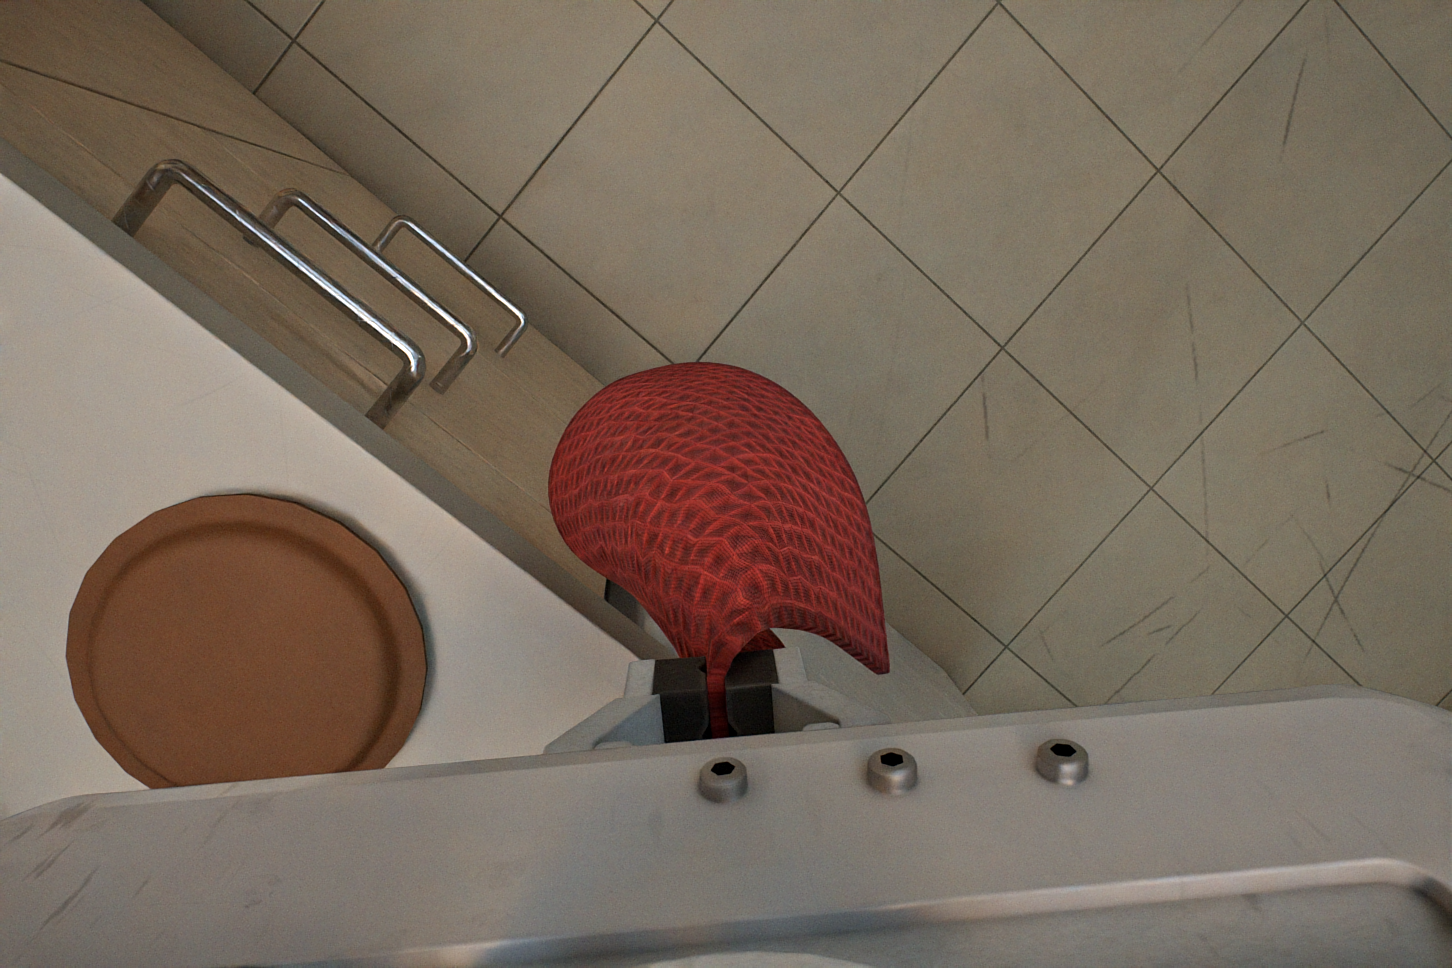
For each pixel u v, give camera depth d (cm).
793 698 15.8
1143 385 131.1
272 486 31.7
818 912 9.6
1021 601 136.1
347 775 12.9
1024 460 131.6
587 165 117.5
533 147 116.4
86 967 9.6
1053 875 9.9
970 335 127.1
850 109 119.4
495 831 11.3
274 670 31.0
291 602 30.7
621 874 10.4
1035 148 122.8
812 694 15.8
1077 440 131.8
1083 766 11.4
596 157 117.4
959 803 11.2
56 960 9.7
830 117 119.4
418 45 112.7
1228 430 133.9
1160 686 141.3
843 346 125.6
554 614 33.7
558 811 11.6
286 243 40.2
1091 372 130.0
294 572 30.5
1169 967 8.9
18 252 29.4
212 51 110.5
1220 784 11.2
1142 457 133.4
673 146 118.1
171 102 68.6
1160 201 126.0
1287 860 9.9
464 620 33.4
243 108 90.0
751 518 21.0
